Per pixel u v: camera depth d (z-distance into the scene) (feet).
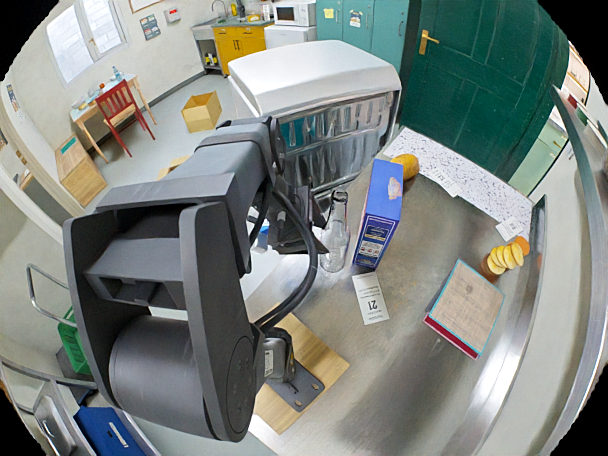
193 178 0.362
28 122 4.395
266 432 1.266
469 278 1.681
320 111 3.238
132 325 0.347
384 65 3.178
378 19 4.769
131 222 0.392
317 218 1.529
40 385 2.380
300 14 5.834
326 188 4.768
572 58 1.835
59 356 3.522
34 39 2.386
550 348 0.899
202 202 0.330
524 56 2.528
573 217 1.201
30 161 3.878
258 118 0.842
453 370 1.355
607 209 0.377
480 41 3.079
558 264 1.246
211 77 10.708
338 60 3.299
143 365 0.288
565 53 1.493
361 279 1.781
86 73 6.136
